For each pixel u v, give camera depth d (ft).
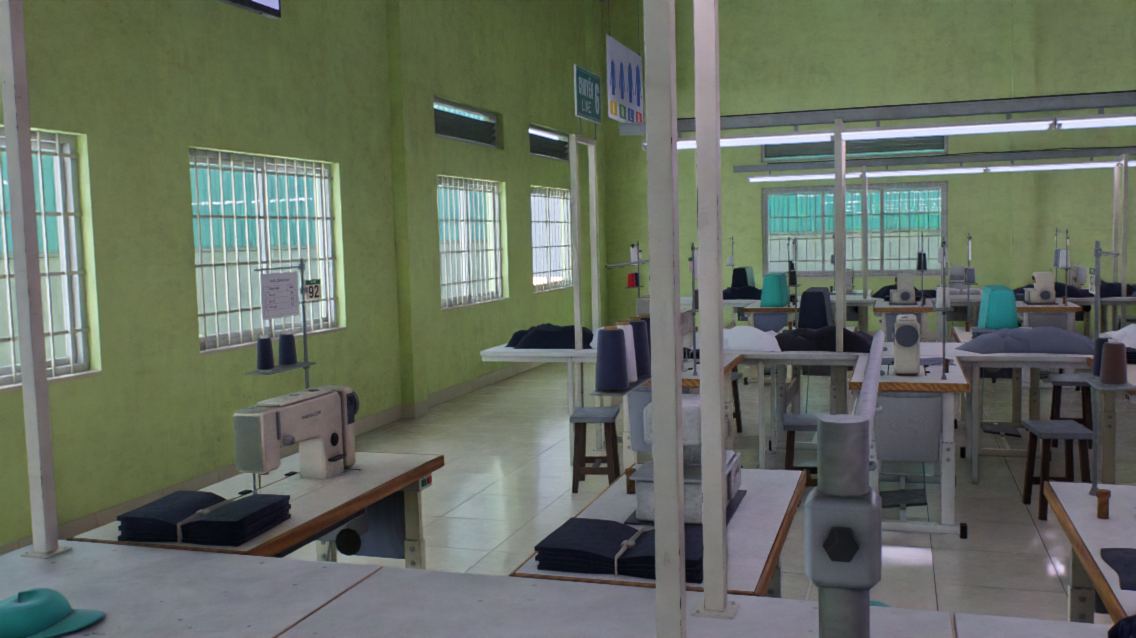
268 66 22.288
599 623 6.407
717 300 6.344
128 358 18.223
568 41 42.543
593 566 7.330
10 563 7.962
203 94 20.202
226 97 20.893
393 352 27.771
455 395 31.598
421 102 29.429
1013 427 23.501
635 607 6.665
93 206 17.438
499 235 35.780
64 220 17.021
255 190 22.119
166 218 19.175
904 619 6.339
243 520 8.317
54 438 16.624
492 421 27.357
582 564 7.356
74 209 17.339
